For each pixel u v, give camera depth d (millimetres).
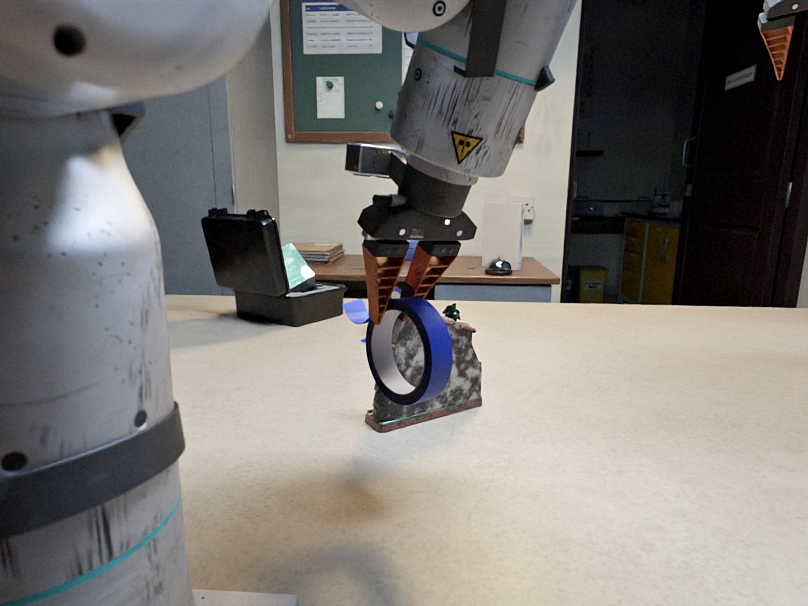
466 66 346
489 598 389
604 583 405
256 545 445
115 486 224
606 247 5254
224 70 180
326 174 2131
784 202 2245
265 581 405
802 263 2196
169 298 1436
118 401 227
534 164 2062
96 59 145
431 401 684
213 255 1166
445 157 386
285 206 2169
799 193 2155
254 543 447
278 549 440
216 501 507
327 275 1670
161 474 256
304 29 2014
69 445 212
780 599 393
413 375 661
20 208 200
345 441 627
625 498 516
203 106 1653
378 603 384
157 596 257
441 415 694
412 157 418
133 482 231
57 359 205
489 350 986
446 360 460
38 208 204
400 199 429
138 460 234
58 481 209
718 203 2717
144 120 1676
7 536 200
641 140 5031
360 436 640
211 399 750
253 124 1857
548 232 2110
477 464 577
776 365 915
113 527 231
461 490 527
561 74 1990
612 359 939
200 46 166
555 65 1986
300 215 2172
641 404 742
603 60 4917
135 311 232
